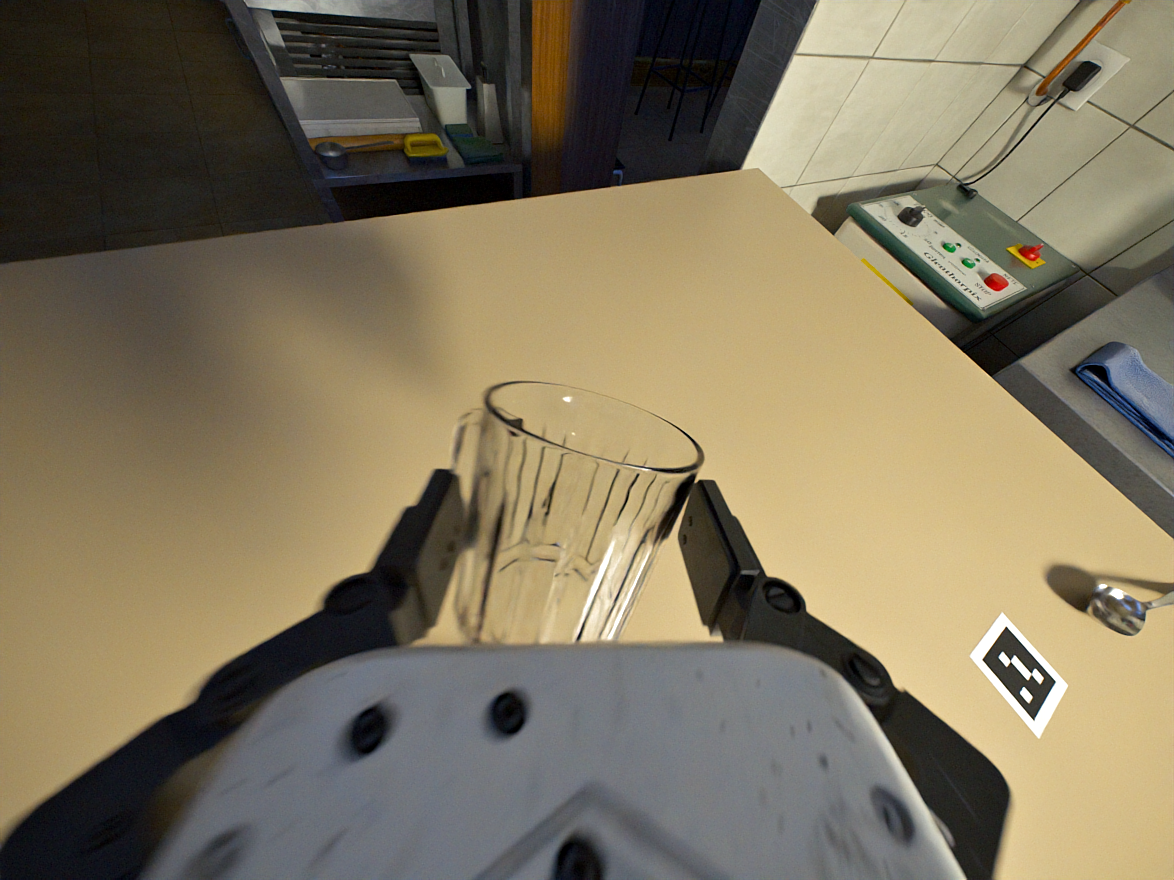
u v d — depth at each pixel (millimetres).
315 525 252
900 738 75
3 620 202
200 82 1845
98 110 1619
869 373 440
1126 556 383
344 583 83
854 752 55
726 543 104
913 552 335
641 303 419
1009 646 310
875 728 59
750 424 368
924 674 286
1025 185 908
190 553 232
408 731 50
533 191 1623
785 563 306
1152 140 752
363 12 1047
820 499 342
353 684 55
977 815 67
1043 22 763
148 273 316
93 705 194
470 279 385
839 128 722
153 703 198
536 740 51
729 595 101
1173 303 725
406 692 54
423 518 98
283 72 1426
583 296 406
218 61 1954
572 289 408
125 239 1348
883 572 320
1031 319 979
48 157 1450
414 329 342
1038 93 823
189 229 1423
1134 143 770
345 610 79
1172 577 382
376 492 269
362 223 392
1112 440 486
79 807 56
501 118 1612
